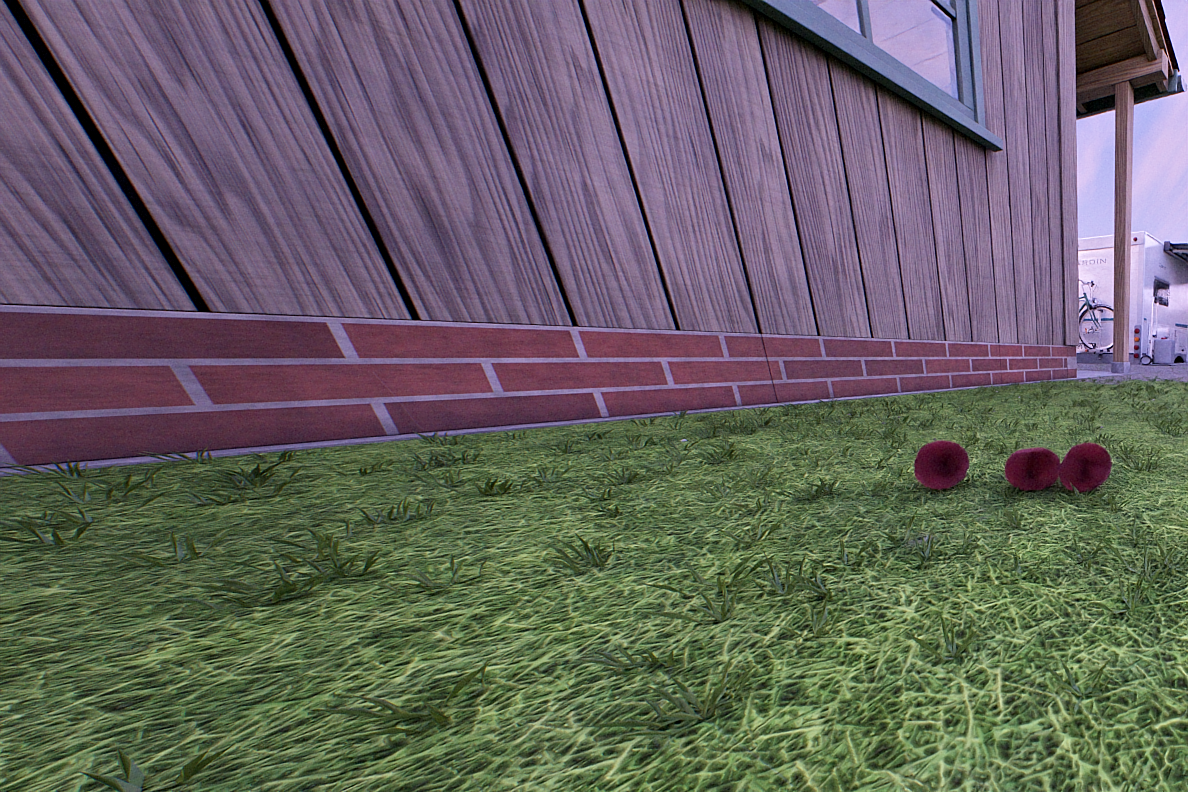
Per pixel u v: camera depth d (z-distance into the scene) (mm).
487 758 154
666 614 217
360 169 634
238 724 167
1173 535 351
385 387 675
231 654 204
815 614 241
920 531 353
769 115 1052
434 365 709
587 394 860
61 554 298
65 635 216
